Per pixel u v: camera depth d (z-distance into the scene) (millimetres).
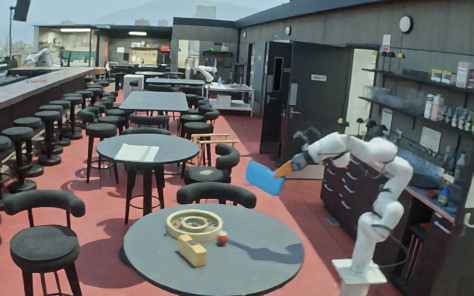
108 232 3551
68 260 1802
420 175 3022
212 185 2360
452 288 2026
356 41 4832
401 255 2821
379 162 1677
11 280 2553
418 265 2531
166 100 5388
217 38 13883
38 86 5682
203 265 1415
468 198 1838
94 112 4648
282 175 1483
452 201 2444
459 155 2878
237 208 1964
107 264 3011
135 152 2792
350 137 1539
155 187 4815
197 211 1808
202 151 4171
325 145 1429
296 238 1679
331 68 5112
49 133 5221
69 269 1948
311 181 5478
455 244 1919
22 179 4243
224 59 14145
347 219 3785
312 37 6461
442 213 2295
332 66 5106
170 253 1479
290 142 5335
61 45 15411
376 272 1720
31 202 1954
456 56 2893
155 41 16118
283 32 8209
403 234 2775
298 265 1456
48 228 1980
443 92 3102
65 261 1783
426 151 3361
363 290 1698
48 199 1999
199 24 13642
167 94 6016
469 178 1810
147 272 1331
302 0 6407
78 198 1968
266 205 4526
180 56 16476
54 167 5178
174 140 3225
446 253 1949
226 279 1335
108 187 4666
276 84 6444
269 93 6469
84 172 5104
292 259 1499
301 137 1433
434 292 2006
